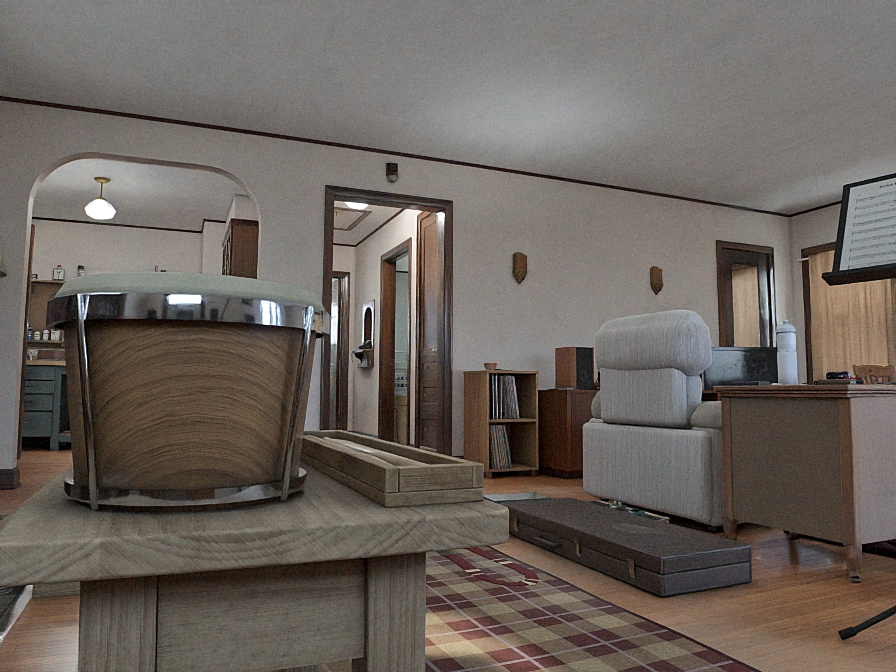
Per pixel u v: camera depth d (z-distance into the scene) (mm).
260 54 3548
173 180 5719
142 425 430
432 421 5699
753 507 2462
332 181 4831
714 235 6277
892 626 1669
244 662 432
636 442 3236
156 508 433
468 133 4663
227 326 445
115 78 3805
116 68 3683
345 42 3428
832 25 3186
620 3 3053
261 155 4642
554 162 5246
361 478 522
